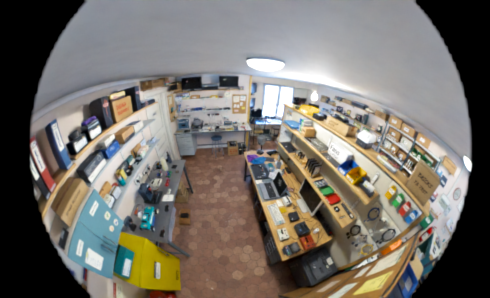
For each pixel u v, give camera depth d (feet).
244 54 2.229
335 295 0.869
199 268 3.768
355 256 2.118
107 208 1.311
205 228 5.882
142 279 1.115
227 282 3.351
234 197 8.128
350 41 0.636
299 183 6.055
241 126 11.548
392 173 1.669
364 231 2.164
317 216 4.214
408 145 3.994
